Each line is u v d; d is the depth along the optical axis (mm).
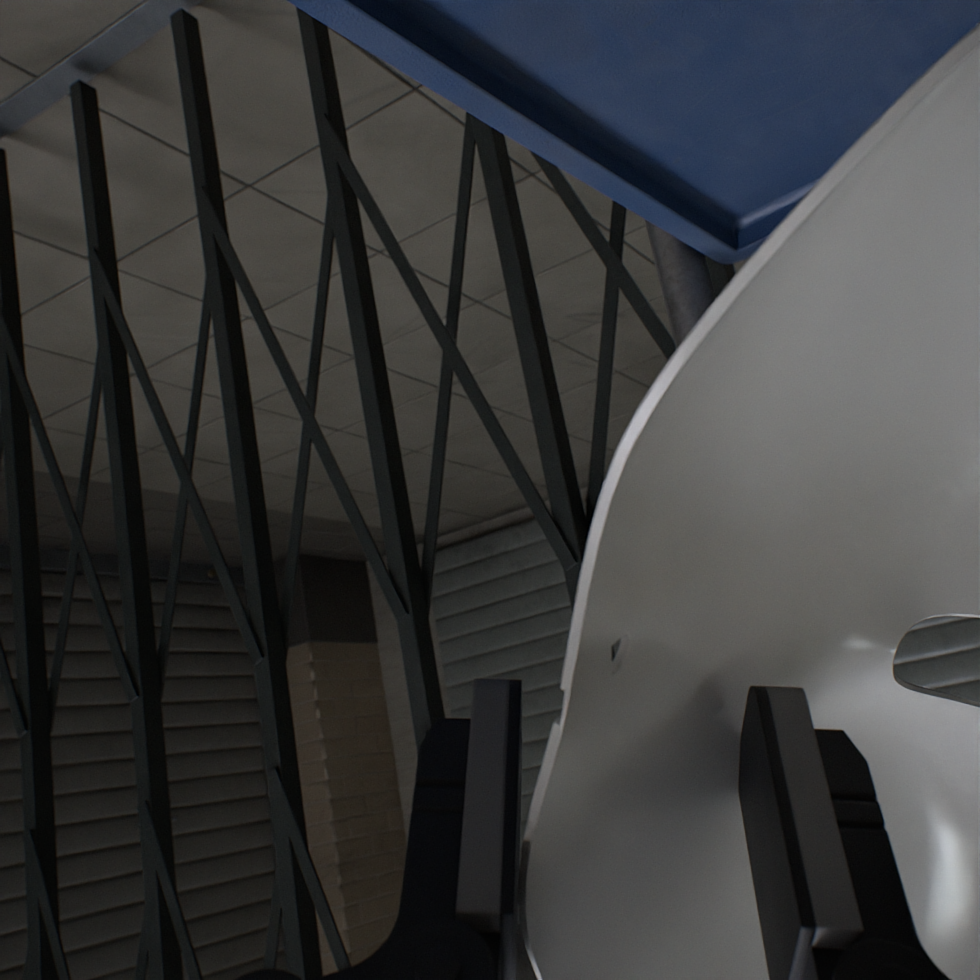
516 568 3693
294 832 988
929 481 172
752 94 461
